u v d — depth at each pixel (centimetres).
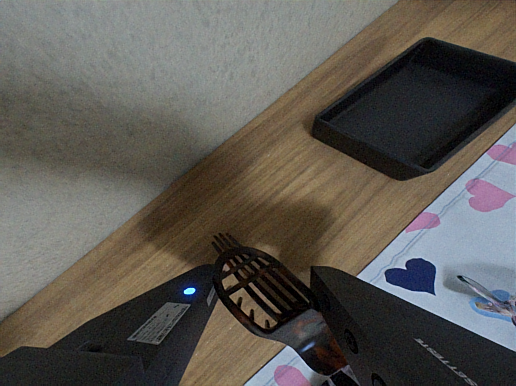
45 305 13.5
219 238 13.3
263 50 11.2
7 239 9.3
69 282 13.8
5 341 13.1
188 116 11.2
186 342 5.8
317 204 13.1
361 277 11.4
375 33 16.7
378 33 16.7
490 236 11.2
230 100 12.6
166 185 15.1
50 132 7.1
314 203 13.1
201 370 11.2
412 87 14.3
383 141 13.4
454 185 12.2
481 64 12.6
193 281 8.3
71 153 8.2
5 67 5.3
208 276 8.9
